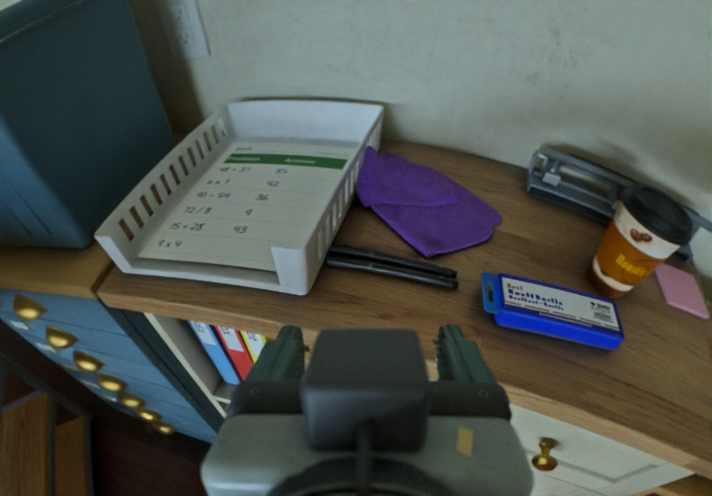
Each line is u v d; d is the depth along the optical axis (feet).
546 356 0.990
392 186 1.212
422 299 1.084
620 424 0.901
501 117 1.183
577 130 1.075
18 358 4.408
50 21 0.618
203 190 1.352
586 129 1.050
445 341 0.550
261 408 0.380
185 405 2.471
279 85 1.348
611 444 1.111
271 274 1.147
